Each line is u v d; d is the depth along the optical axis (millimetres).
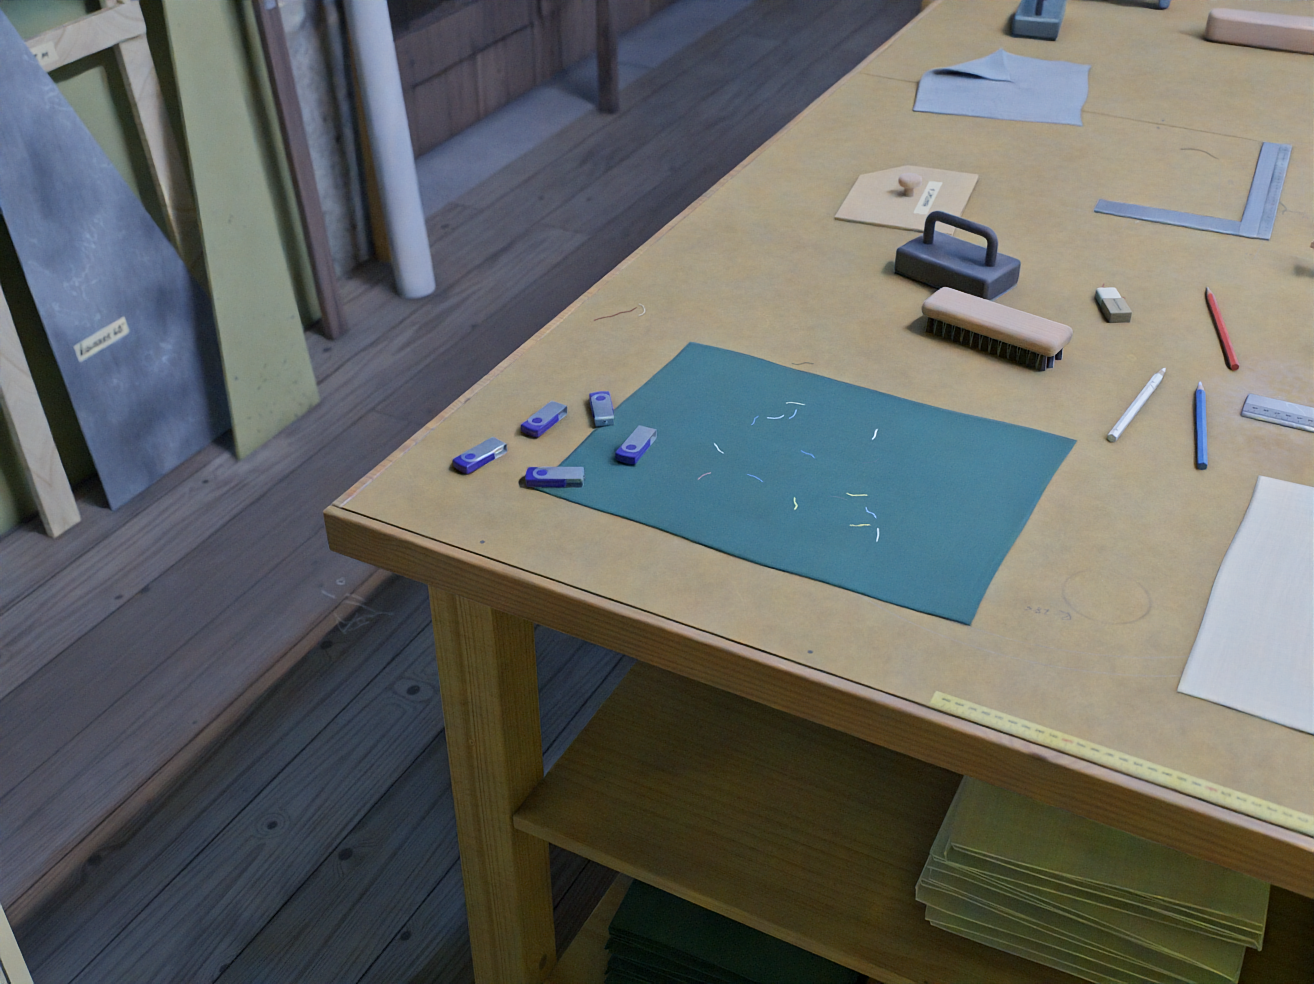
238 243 2751
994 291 1587
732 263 1674
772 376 1471
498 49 4166
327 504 2698
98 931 1929
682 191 3806
